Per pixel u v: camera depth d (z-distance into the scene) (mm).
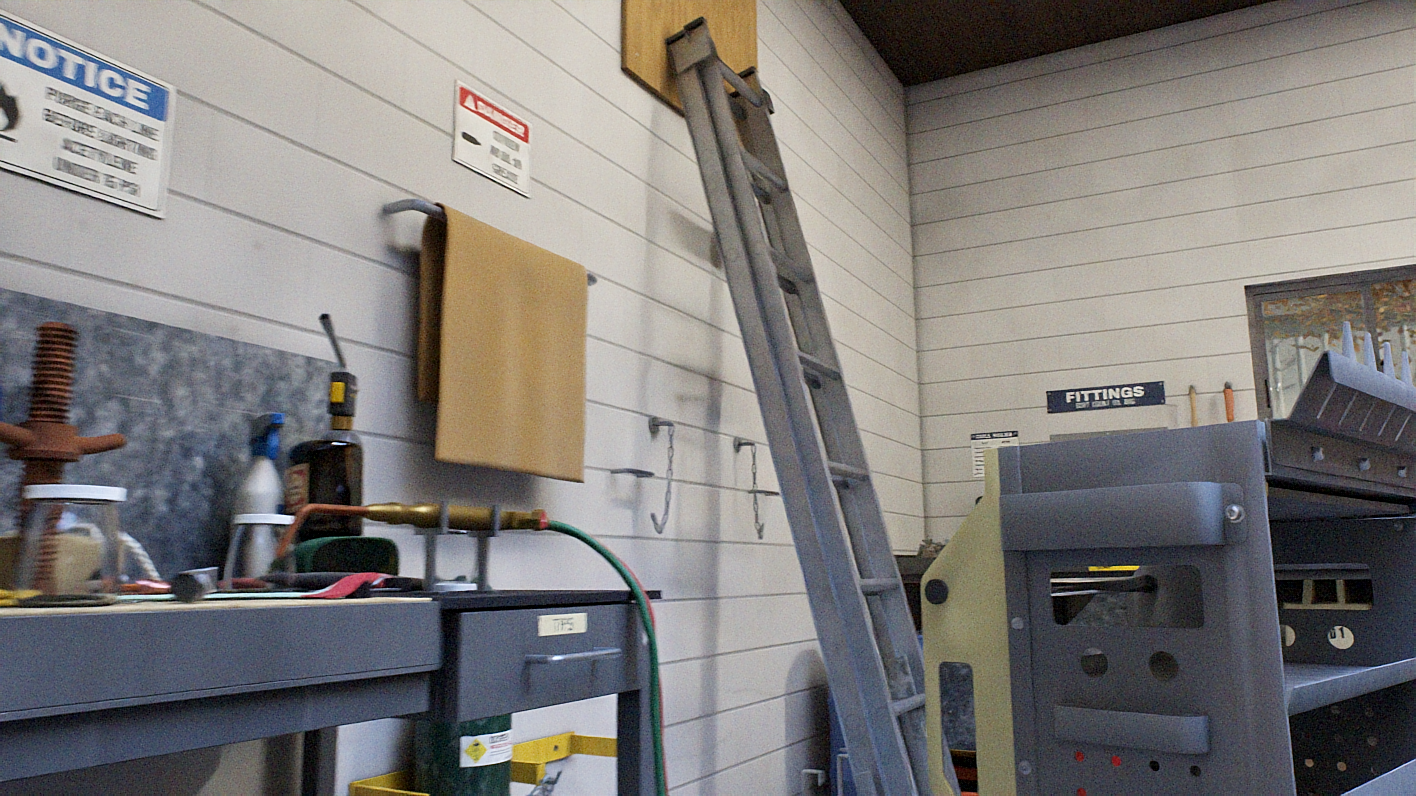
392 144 1963
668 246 2895
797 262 3066
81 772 1343
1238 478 1112
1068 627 1241
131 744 736
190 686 768
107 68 1459
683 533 2822
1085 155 4755
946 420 4889
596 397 2506
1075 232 4726
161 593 1029
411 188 1999
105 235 1440
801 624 3476
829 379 2961
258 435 1517
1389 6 4239
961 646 1344
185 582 806
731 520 3086
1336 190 4233
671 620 2723
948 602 1367
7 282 1317
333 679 887
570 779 2273
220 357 1550
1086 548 1210
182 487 1475
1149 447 1192
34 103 1364
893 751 2375
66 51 1409
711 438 3020
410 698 981
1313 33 4363
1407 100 4158
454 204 2107
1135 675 1174
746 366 3276
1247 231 4374
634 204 2750
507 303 2072
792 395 2636
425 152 2044
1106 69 4766
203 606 793
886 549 2804
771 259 2738
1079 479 1252
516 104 2325
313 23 1814
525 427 2092
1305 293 4296
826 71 4215
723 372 3128
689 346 2951
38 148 1363
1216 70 4530
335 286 1807
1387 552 1550
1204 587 1129
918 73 5100
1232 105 4477
